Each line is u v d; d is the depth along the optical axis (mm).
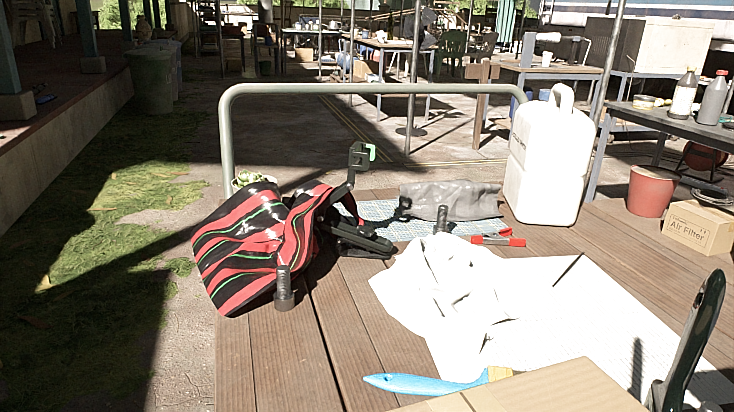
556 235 957
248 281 695
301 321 661
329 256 835
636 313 712
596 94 4412
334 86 1147
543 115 925
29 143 2768
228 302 668
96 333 1723
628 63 4487
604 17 4598
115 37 9042
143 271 2131
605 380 352
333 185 3260
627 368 598
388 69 9502
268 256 818
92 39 4611
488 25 17111
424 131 4721
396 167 3689
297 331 641
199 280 2086
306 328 647
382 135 4586
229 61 8202
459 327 620
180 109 5272
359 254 837
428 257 782
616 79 7819
